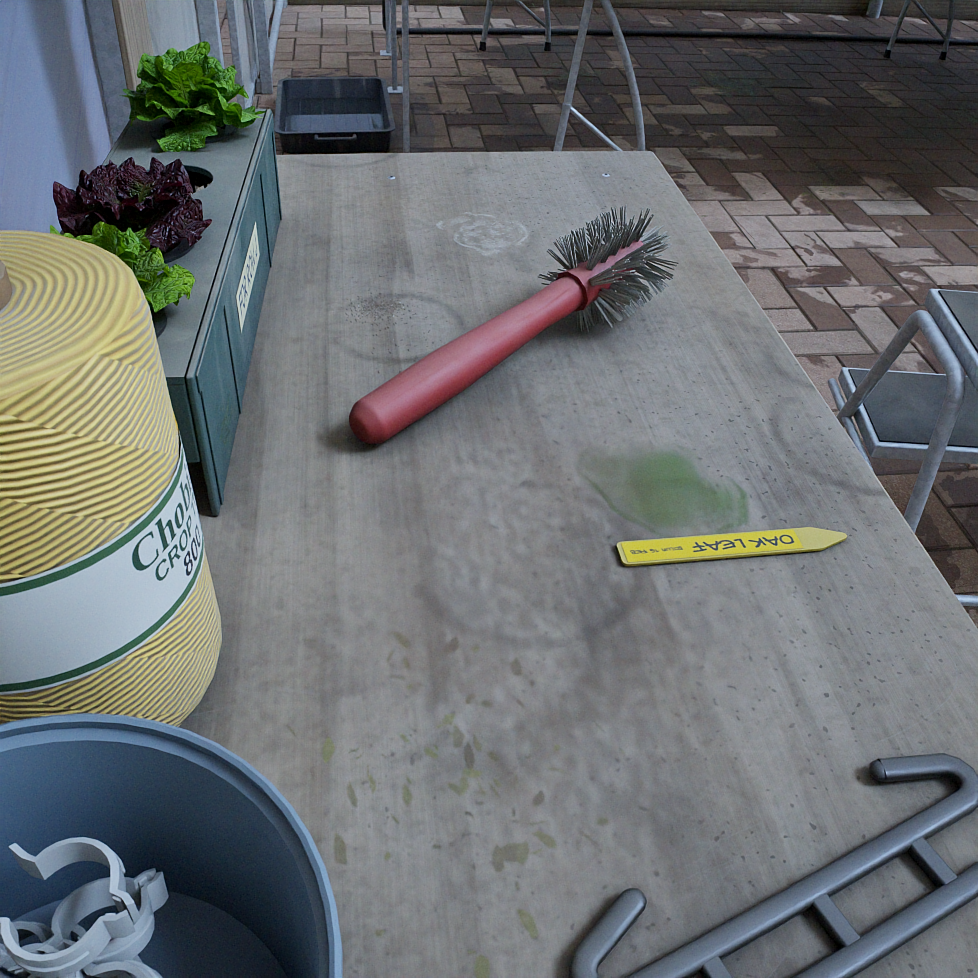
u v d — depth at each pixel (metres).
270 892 0.295
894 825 0.367
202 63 0.657
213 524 0.482
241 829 0.291
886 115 3.620
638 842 0.358
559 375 0.599
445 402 0.572
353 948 0.324
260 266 0.642
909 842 0.355
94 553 0.303
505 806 0.368
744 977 0.321
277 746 0.384
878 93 3.831
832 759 0.390
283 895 0.285
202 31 2.049
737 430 0.562
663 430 0.559
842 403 1.637
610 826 0.363
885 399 1.612
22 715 0.328
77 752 0.292
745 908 0.340
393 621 0.438
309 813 0.362
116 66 1.214
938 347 1.260
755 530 0.496
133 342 0.294
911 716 0.408
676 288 0.693
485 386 0.586
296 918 0.279
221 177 0.604
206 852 0.311
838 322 2.365
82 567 0.302
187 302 0.482
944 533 1.777
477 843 0.356
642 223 0.612
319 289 0.670
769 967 0.324
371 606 0.445
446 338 0.627
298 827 0.264
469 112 3.415
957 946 0.331
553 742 0.392
